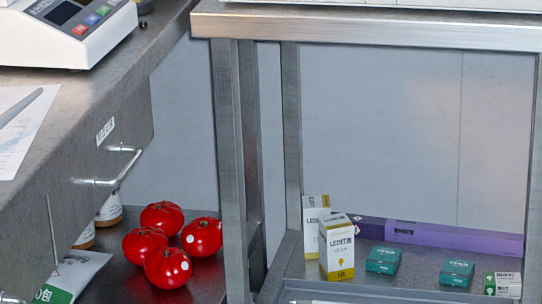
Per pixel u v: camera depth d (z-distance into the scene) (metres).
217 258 2.443
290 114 2.415
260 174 2.536
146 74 1.656
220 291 2.325
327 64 2.459
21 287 1.349
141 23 1.733
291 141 2.444
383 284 2.325
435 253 2.427
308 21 1.753
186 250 2.421
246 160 2.517
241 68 2.419
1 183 1.270
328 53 2.447
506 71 2.375
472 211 2.542
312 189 2.608
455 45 1.718
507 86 2.390
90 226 2.485
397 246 2.459
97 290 2.346
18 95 1.504
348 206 2.607
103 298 2.318
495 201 2.518
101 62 1.604
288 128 2.431
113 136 1.620
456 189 2.526
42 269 1.406
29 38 1.552
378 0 1.743
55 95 1.497
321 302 2.236
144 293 2.329
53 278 2.297
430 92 2.436
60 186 1.444
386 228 2.466
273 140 2.573
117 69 1.576
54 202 1.429
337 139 2.536
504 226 2.541
